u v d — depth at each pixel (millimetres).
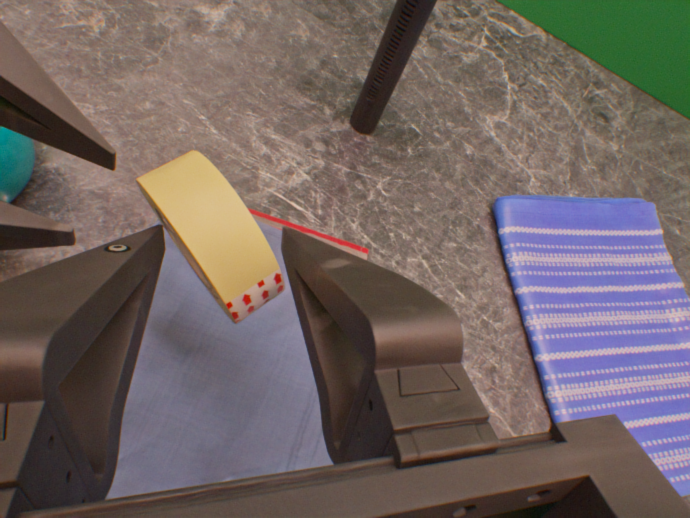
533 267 320
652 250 360
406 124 366
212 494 61
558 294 318
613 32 476
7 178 219
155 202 109
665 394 306
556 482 69
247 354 212
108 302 87
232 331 215
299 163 315
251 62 345
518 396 283
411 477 65
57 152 264
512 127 407
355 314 85
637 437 284
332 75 366
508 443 76
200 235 109
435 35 436
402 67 290
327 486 62
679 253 396
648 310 336
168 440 186
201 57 332
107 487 94
